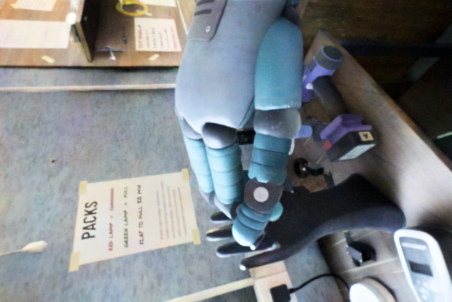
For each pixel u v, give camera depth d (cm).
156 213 65.7
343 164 55.3
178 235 63.2
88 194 65.5
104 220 62.1
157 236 62.1
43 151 71.0
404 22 86.1
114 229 61.2
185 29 125.3
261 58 9.8
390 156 43.8
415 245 35.4
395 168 43.1
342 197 45.1
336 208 42.8
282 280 57.6
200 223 66.4
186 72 11.8
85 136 76.9
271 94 10.0
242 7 9.6
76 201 63.8
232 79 9.9
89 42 94.4
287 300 52.9
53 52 96.5
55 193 64.1
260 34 9.7
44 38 100.8
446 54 72.5
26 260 53.9
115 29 115.0
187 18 134.9
